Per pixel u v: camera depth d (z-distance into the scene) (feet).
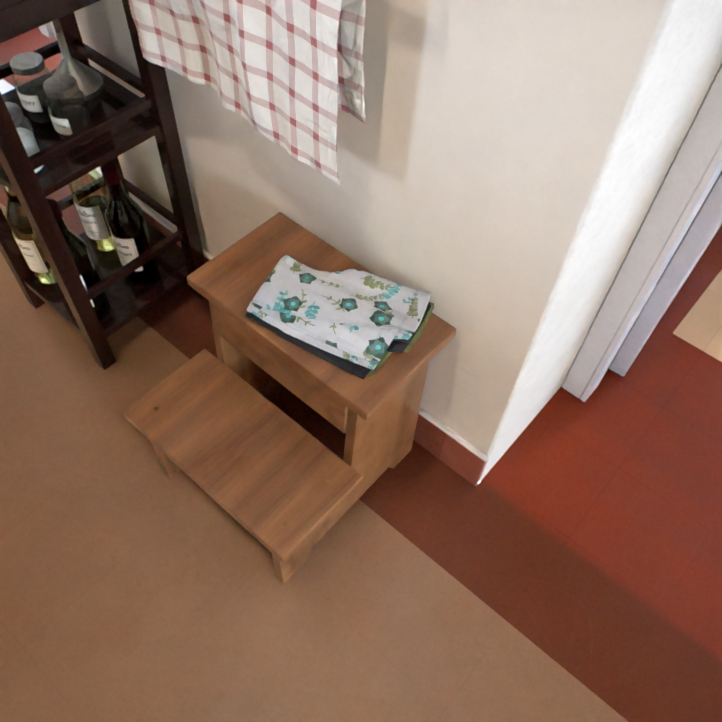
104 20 4.181
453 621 4.056
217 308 3.760
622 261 3.988
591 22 2.191
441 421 4.414
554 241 2.853
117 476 4.522
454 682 3.861
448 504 4.490
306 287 3.571
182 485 4.501
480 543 4.343
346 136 3.331
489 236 3.091
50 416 4.768
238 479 3.748
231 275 3.739
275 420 3.974
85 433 4.700
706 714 3.812
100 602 4.047
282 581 4.102
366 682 3.845
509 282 3.188
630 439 4.828
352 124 3.249
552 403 4.981
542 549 4.334
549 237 2.857
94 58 4.248
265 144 3.836
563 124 2.486
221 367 4.178
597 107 2.356
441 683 3.856
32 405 4.815
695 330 5.433
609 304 4.263
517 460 4.698
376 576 4.196
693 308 5.568
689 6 2.141
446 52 2.637
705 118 3.181
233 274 3.744
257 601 4.083
